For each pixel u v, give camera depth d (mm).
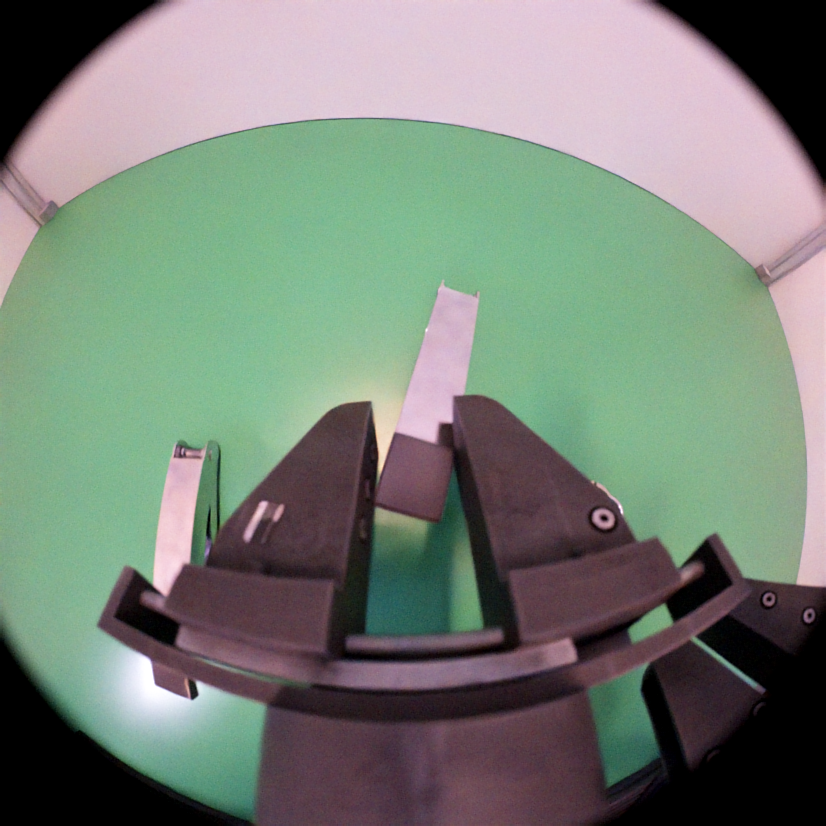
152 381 151
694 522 156
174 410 148
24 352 139
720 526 157
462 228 195
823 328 149
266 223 185
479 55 149
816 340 172
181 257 174
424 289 179
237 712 102
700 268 232
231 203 189
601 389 174
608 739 102
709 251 250
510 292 184
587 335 182
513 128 232
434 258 185
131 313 160
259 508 67
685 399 180
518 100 195
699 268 231
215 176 199
